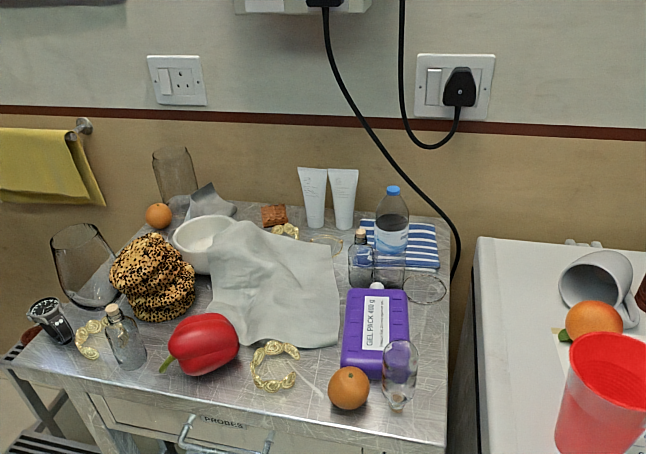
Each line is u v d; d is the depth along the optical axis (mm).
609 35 665
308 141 877
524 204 847
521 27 686
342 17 736
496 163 815
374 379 581
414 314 679
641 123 722
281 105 848
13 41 901
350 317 633
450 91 731
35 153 960
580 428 453
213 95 868
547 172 803
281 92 833
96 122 966
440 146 790
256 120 877
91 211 1121
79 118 966
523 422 538
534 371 596
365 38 747
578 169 787
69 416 1538
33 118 999
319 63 787
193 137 931
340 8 647
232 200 1000
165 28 814
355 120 831
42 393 1621
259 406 562
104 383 604
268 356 626
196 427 676
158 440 1183
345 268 775
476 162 823
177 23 804
